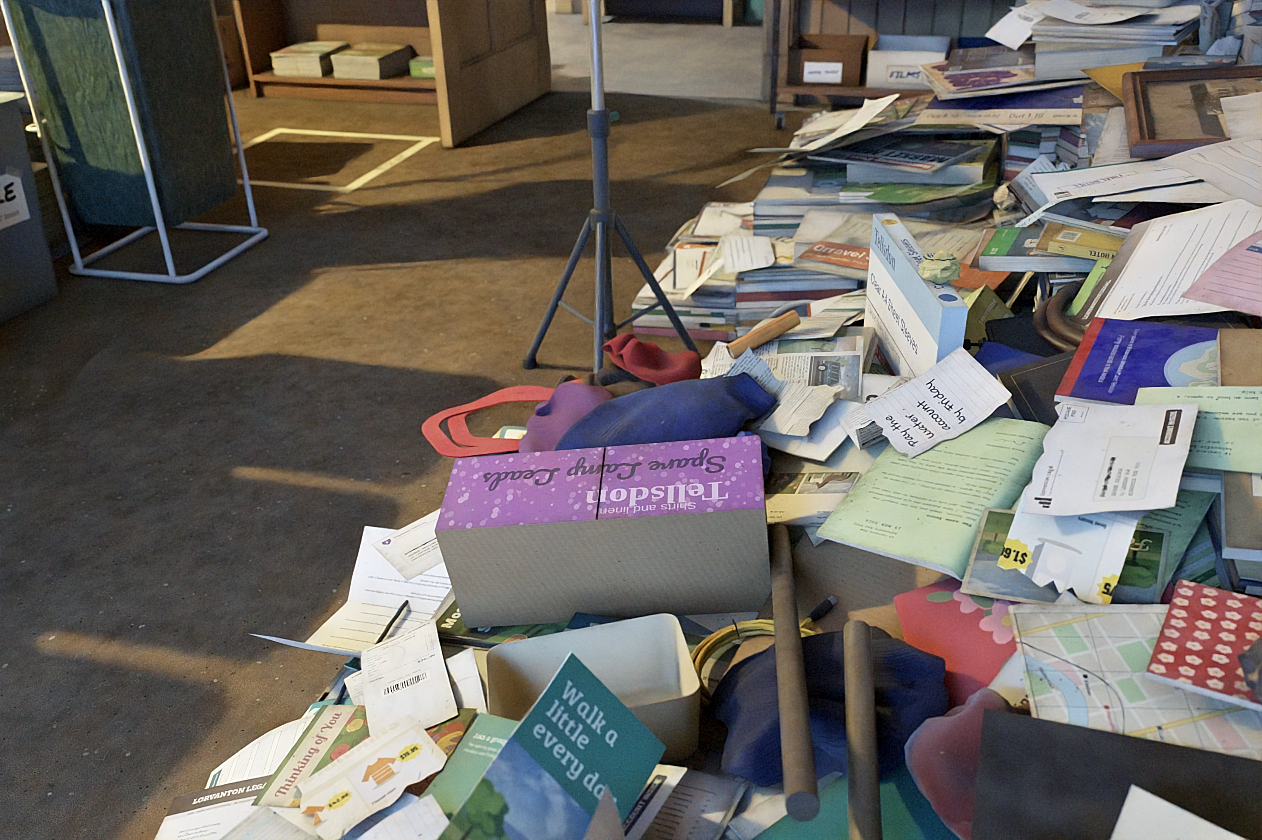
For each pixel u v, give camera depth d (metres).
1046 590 0.910
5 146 2.460
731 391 1.309
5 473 1.945
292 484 1.888
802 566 1.121
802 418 1.275
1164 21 1.942
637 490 1.092
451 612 1.196
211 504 1.839
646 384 1.459
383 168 3.578
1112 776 0.734
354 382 2.225
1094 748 0.750
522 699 1.015
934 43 3.904
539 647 1.002
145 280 2.750
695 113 4.130
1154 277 1.213
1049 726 0.766
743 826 0.827
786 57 4.166
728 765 0.870
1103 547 0.873
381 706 1.035
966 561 0.963
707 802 0.891
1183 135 1.492
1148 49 1.948
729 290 2.337
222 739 1.368
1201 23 1.943
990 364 1.235
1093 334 1.115
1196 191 1.351
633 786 0.764
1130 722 0.765
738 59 4.995
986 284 1.665
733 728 0.901
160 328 2.486
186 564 1.692
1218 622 0.807
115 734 1.381
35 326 2.512
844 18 4.057
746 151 3.655
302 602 1.602
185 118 2.685
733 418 1.265
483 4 3.863
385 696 1.047
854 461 1.214
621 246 2.885
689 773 0.924
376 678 1.082
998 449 1.060
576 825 0.729
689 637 1.077
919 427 1.116
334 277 2.739
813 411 1.273
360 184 3.429
